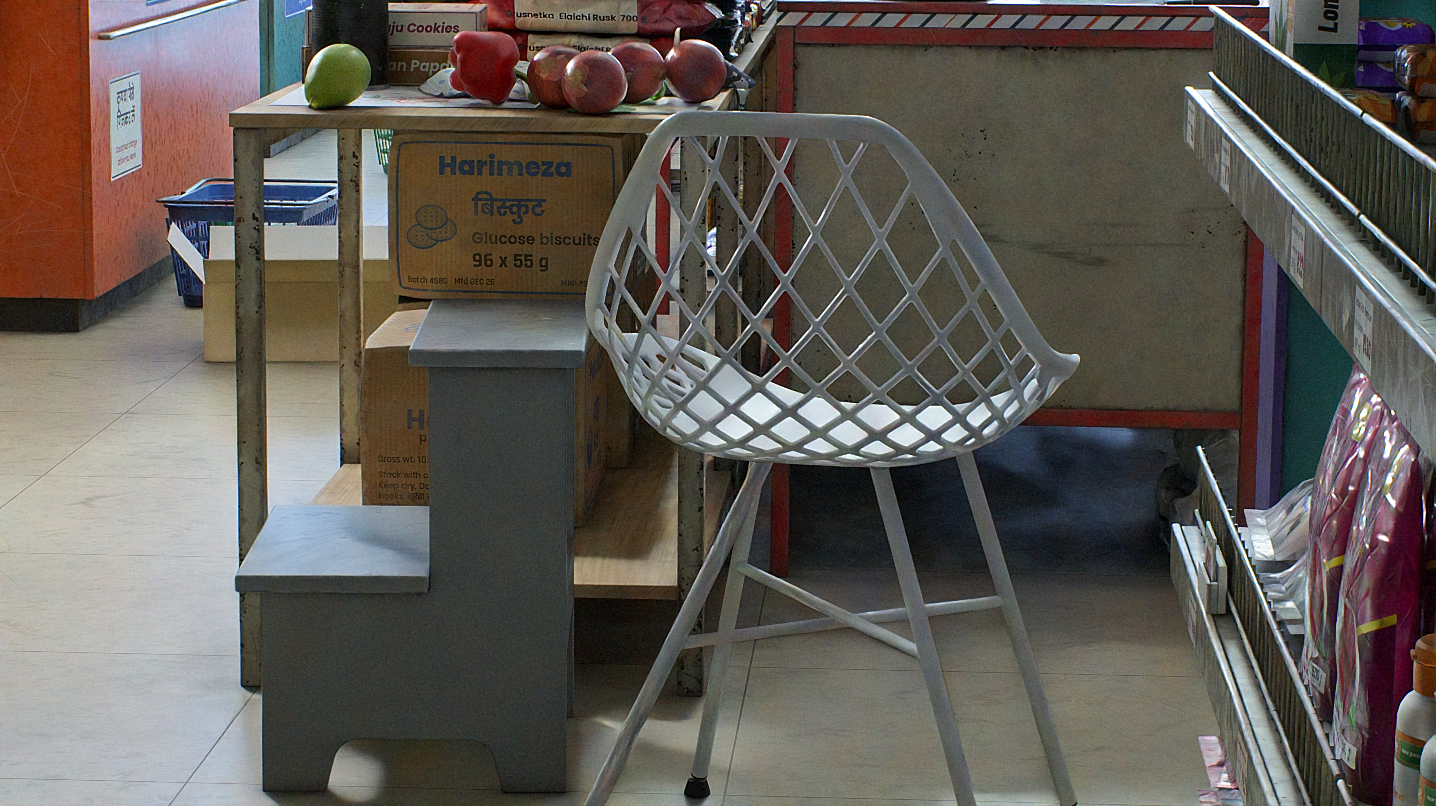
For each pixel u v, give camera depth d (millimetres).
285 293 6988
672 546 4632
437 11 4737
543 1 4946
